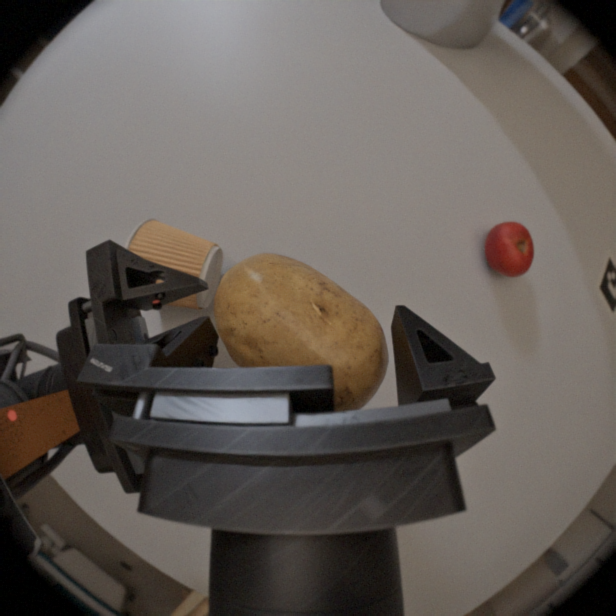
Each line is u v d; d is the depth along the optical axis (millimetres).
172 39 280
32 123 279
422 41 284
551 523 312
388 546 51
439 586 313
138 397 70
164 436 57
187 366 97
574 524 912
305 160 290
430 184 292
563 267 296
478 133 290
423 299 296
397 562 50
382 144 290
